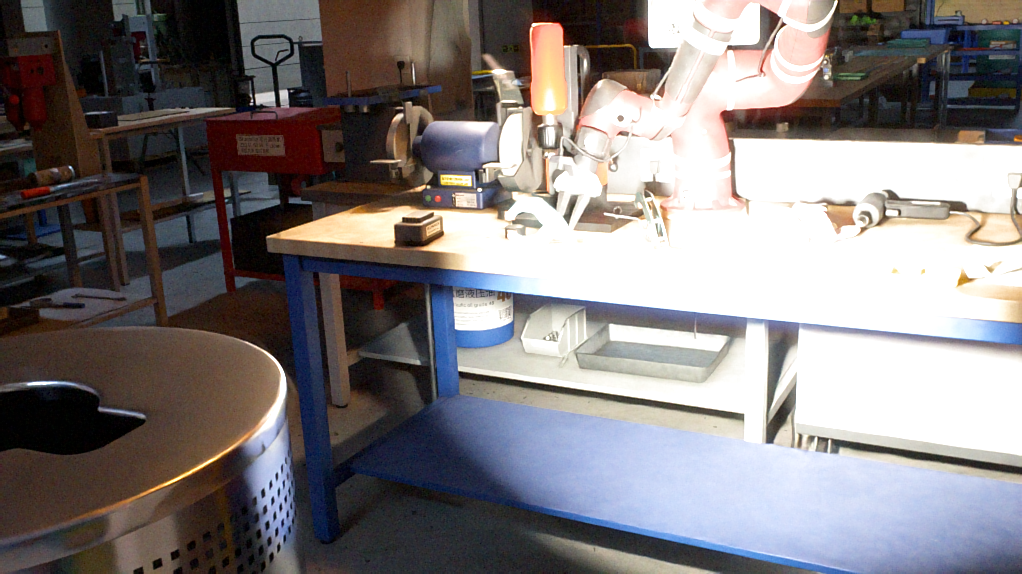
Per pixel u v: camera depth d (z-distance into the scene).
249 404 1.055
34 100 4.231
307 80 10.518
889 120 10.578
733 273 1.937
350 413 3.555
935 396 2.688
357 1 5.093
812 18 1.919
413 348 3.650
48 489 0.882
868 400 2.778
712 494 2.480
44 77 4.240
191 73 13.363
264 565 1.102
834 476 2.539
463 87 5.262
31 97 4.223
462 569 2.536
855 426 2.815
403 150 2.742
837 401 2.821
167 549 0.894
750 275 1.918
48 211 7.716
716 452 2.706
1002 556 2.144
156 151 9.801
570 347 3.550
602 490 2.528
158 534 0.885
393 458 2.765
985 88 11.935
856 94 5.257
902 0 11.022
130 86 9.705
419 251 2.249
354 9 5.114
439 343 3.140
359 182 3.461
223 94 13.950
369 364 4.037
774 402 3.016
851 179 2.464
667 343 3.536
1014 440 2.620
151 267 4.515
